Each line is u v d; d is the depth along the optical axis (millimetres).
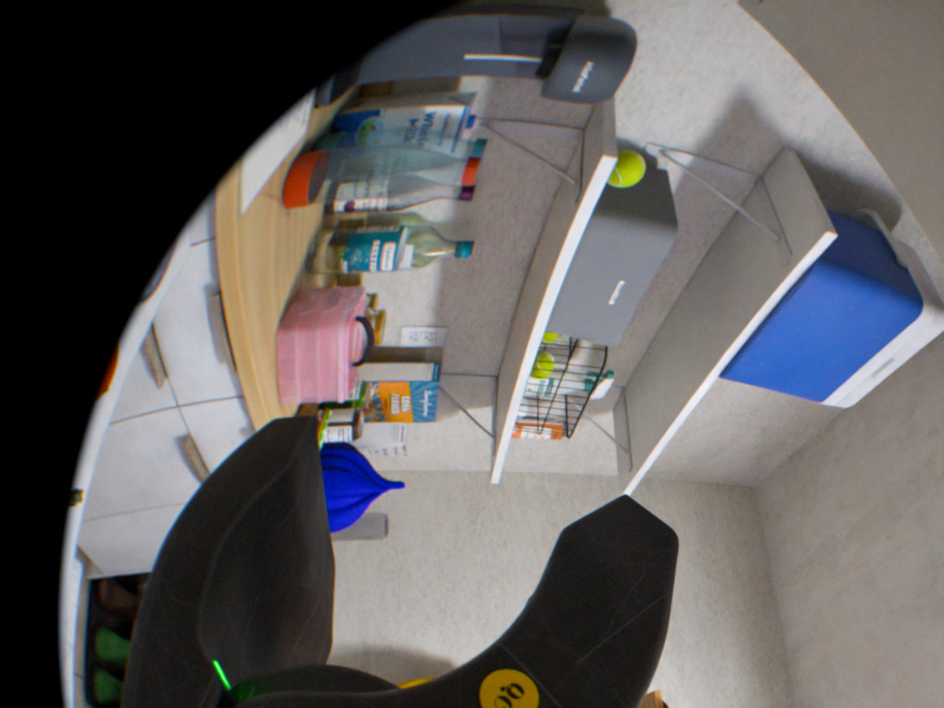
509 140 609
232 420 562
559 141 693
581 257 759
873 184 897
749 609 2120
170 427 485
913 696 1601
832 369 1076
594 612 96
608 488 1970
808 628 2028
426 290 952
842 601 1863
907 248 972
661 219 735
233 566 73
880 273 870
